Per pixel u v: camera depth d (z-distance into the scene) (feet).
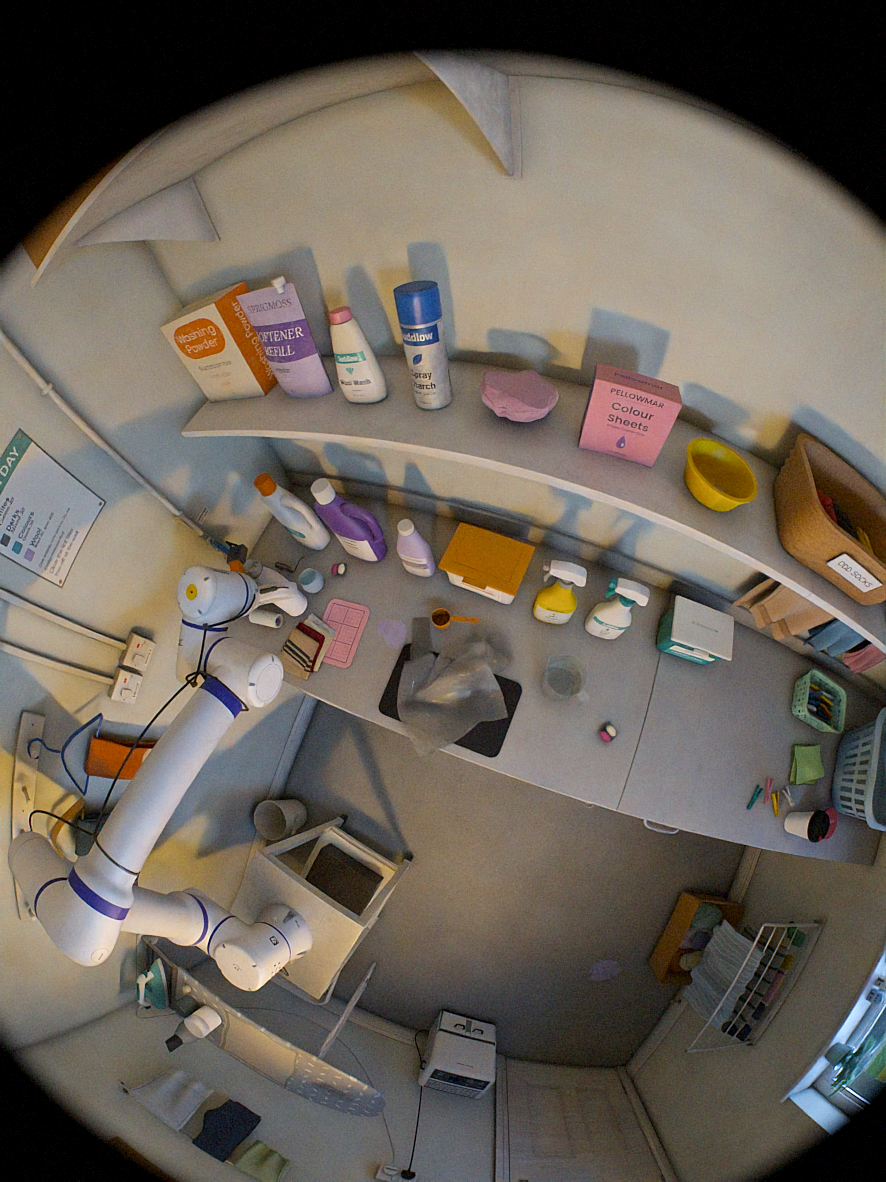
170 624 2.707
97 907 0.798
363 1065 3.083
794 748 2.496
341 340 1.232
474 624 3.068
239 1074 1.896
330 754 5.807
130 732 2.455
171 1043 1.442
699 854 4.885
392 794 5.579
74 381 0.914
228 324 1.193
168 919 1.664
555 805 5.363
